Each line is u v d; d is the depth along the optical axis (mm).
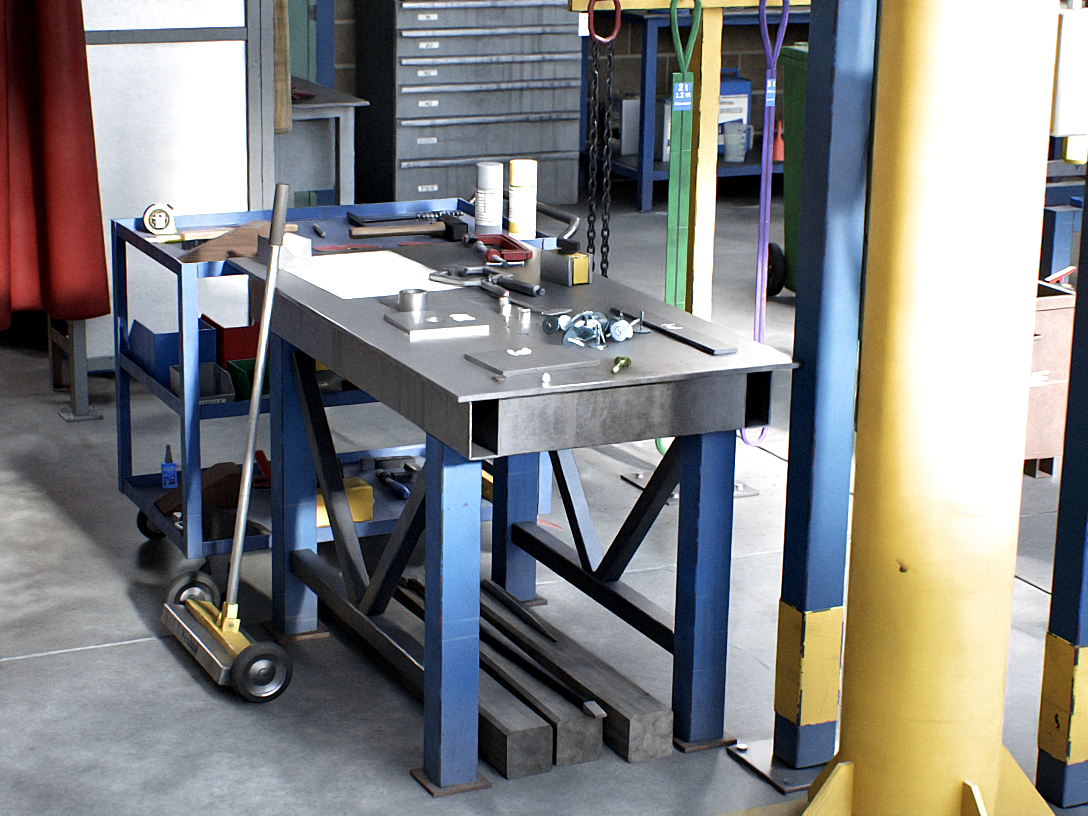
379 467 5973
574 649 4848
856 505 3835
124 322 5675
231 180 6916
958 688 3803
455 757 4379
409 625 4968
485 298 4776
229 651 4873
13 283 6775
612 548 4880
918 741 3824
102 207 6765
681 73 5873
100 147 6719
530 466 5311
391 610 5054
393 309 4659
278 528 5107
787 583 4447
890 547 3768
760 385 4370
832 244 4223
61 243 6647
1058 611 4293
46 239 6689
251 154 6904
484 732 4516
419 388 4278
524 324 4554
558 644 4875
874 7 4136
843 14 4112
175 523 5343
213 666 4816
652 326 4544
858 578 3844
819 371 4279
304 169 7968
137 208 6812
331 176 8016
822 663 4448
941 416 3677
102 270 6741
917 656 3789
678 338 4460
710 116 6044
